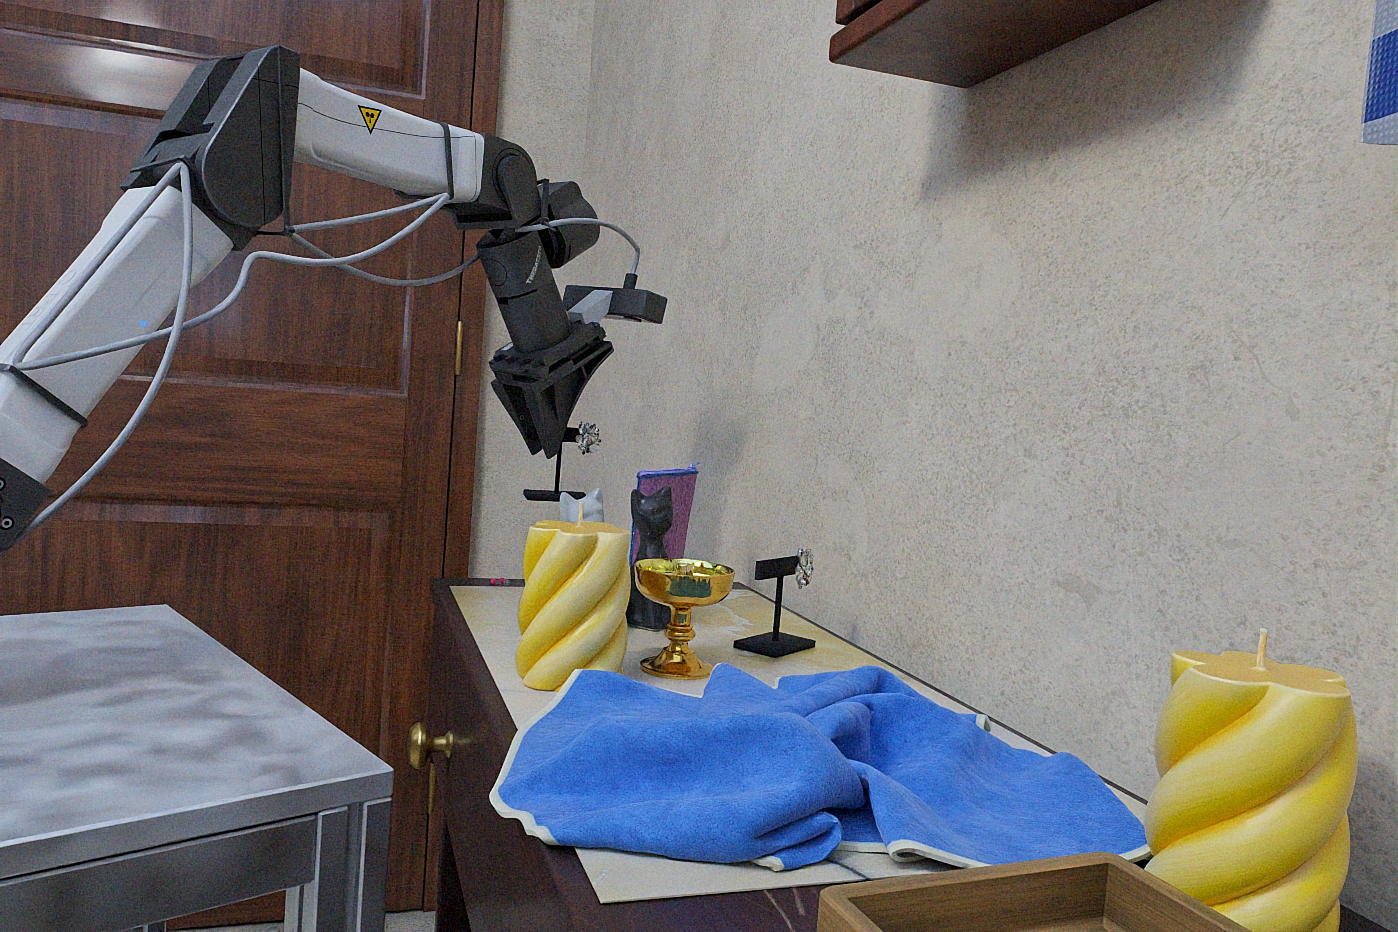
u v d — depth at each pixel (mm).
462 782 714
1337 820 379
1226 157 531
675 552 967
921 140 820
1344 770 382
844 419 921
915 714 541
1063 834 468
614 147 1803
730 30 1262
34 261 1727
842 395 927
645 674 698
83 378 625
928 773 505
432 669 965
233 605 1867
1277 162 502
